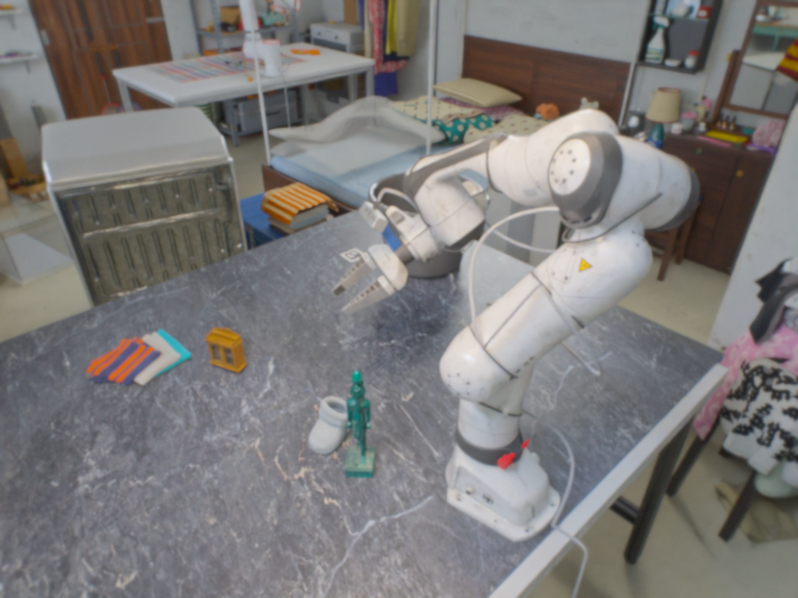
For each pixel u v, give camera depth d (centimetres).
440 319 160.1
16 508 109.5
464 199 108.0
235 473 116.1
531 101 446.5
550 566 103.5
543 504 107.2
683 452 236.5
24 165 462.3
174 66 446.4
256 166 501.4
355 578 97.9
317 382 138.5
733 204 330.7
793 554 199.5
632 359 145.9
